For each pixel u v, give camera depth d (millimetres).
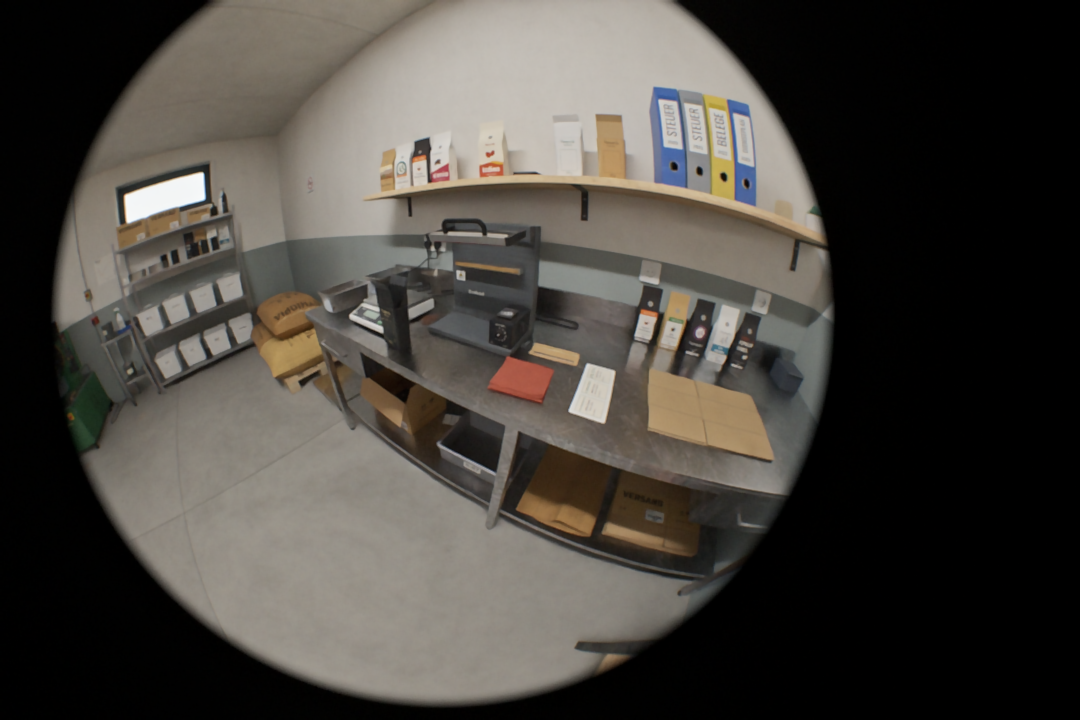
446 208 1279
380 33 981
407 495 1131
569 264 979
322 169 1925
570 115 592
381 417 1425
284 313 1958
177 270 1915
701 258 590
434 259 1457
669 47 293
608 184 573
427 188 998
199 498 805
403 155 1150
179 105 798
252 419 1570
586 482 822
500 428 1207
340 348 1072
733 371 481
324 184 1973
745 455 228
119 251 1018
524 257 795
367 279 1403
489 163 881
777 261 336
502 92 833
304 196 2309
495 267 836
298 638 307
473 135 1017
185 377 1964
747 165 246
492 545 836
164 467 876
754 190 258
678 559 365
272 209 2795
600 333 855
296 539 796
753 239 401
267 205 2719
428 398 1327
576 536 658
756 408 312
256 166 2399
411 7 741
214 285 2384
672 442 362
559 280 1034
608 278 885
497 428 1220
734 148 256
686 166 399
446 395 667
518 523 928
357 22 810
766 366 422
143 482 661
